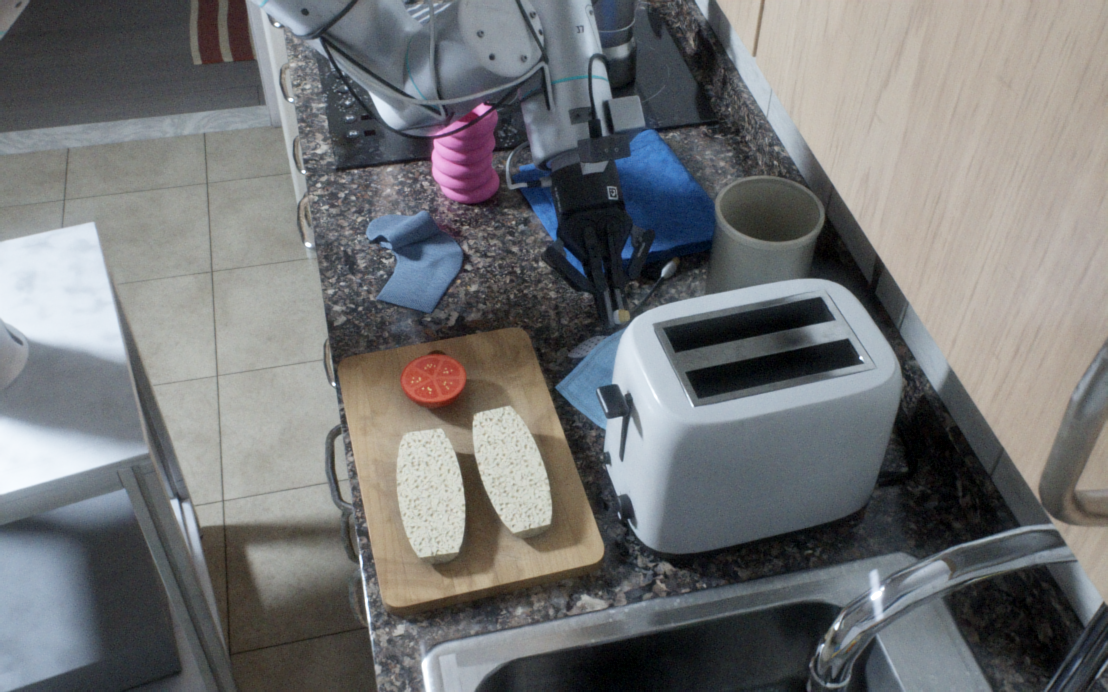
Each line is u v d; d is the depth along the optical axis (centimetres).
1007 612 106.0
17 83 319.1
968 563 64.6
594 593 106.5
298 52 168.4
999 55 42.6
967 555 64.8
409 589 104.6
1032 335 43.2
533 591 106.5
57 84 319.2
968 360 47.9
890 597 65.7
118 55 329.8
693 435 96.5
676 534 105.5
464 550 107.5
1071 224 40.0
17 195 286.1
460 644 102.2
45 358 147.5
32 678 170.4
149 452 137.6
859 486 108.1
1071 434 34.3
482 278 135.8
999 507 107.9
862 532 111.8
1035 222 42.0
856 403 99.0
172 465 199.9
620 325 123.8
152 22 342.3
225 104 314.7
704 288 135.3
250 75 324.6
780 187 125.9
